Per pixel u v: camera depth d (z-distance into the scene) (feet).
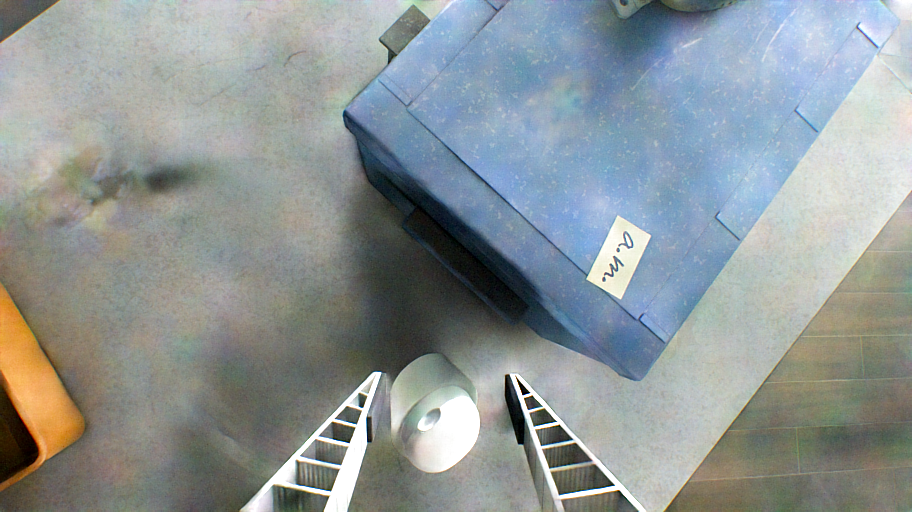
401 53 0.914
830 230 1.652
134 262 1.294
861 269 4.933
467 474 1.381
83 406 1.243
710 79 1.009
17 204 1.263
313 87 1.415
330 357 1.351
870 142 1.713
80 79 1.316
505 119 0.928
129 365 1.269
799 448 4.630
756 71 1.029
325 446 0.401
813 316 1.609
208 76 1.371
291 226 1.368
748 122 1.013
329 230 1.384
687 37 1.009
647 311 0.942
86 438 1.237
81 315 1.262
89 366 1.253
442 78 0.915
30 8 3.333
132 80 1.337
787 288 1.604
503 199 0.917
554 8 0.967
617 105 0.969
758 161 1.014
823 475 4.644
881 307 4.928
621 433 1.465
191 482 1.266
